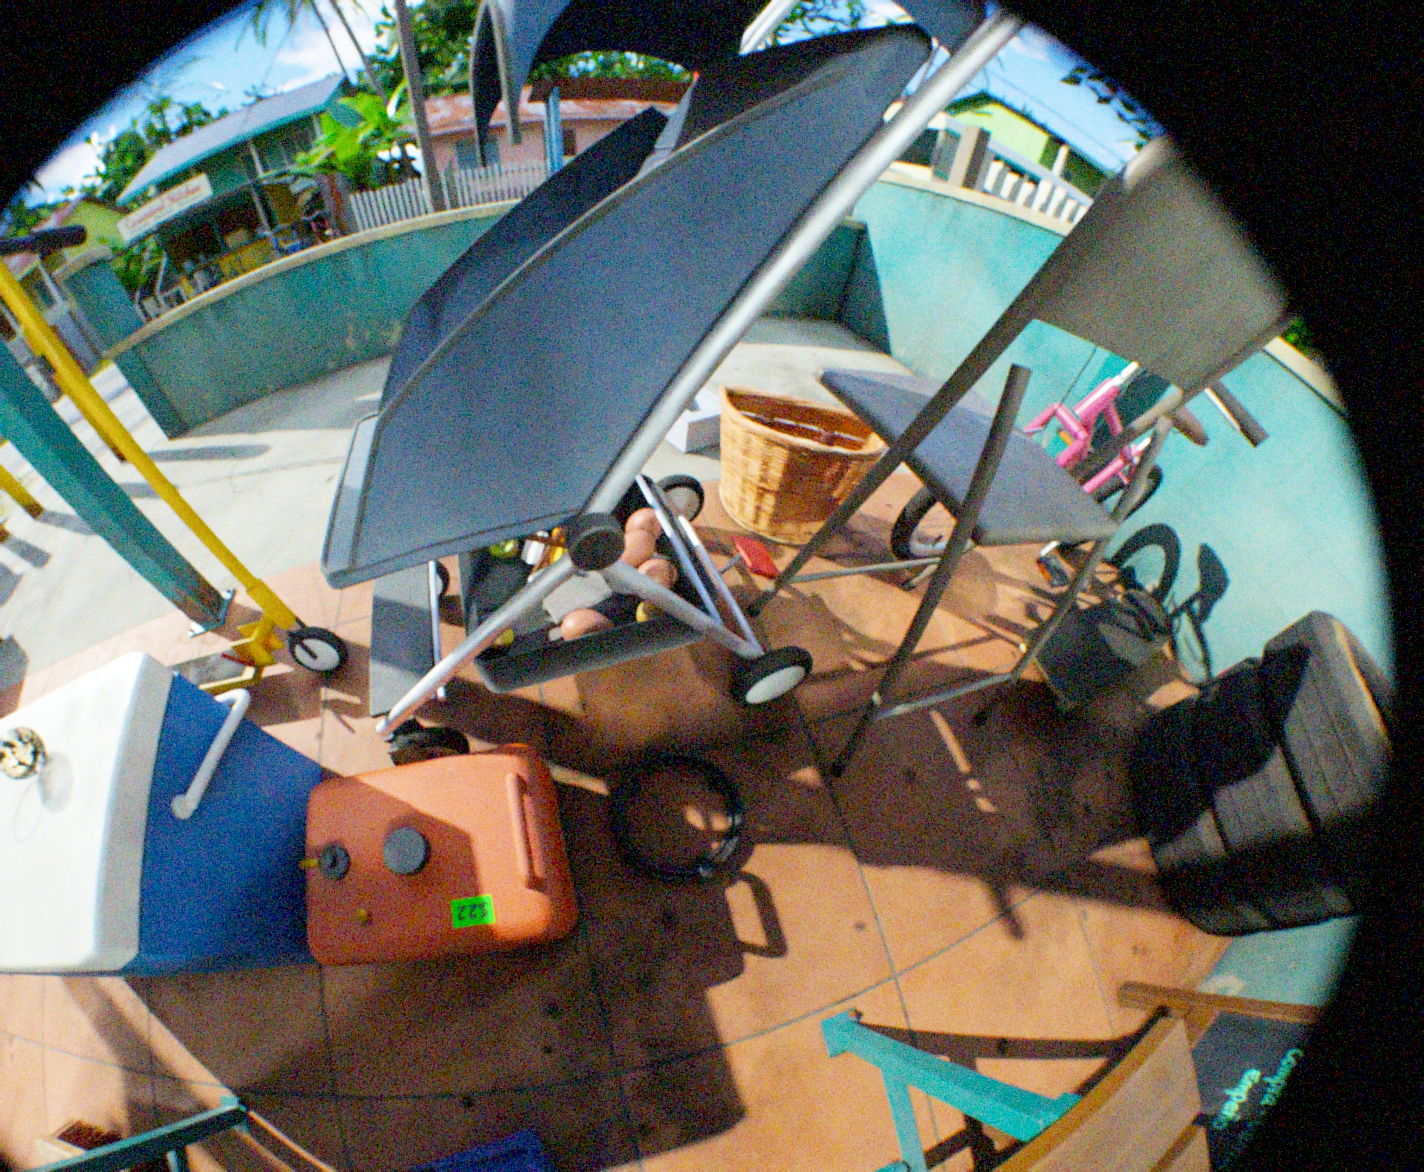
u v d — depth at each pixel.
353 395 1.469
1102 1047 0.400
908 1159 0.301
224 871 0.393
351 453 0.448
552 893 0.466
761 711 0.747
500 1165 0.405
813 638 0.822
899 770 0.686
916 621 0.428
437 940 0.433
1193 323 0.147
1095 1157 0.106
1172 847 0.492
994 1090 0.215
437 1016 0.513
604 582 0.655
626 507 0.791
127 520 0.583
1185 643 0.783
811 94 0.118
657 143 0.278
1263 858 0.301
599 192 0.336
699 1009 0.523
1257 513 0.481
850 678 0.777
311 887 0.452
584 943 0.571
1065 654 0.692
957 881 0.586
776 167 0.158
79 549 1.150
